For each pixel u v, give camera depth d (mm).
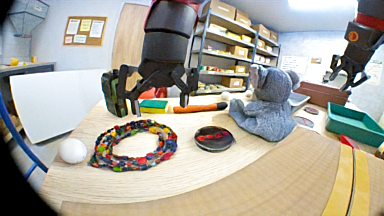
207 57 2096
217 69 1737
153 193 55
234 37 1723
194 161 124
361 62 129
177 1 111
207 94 1780
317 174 51
